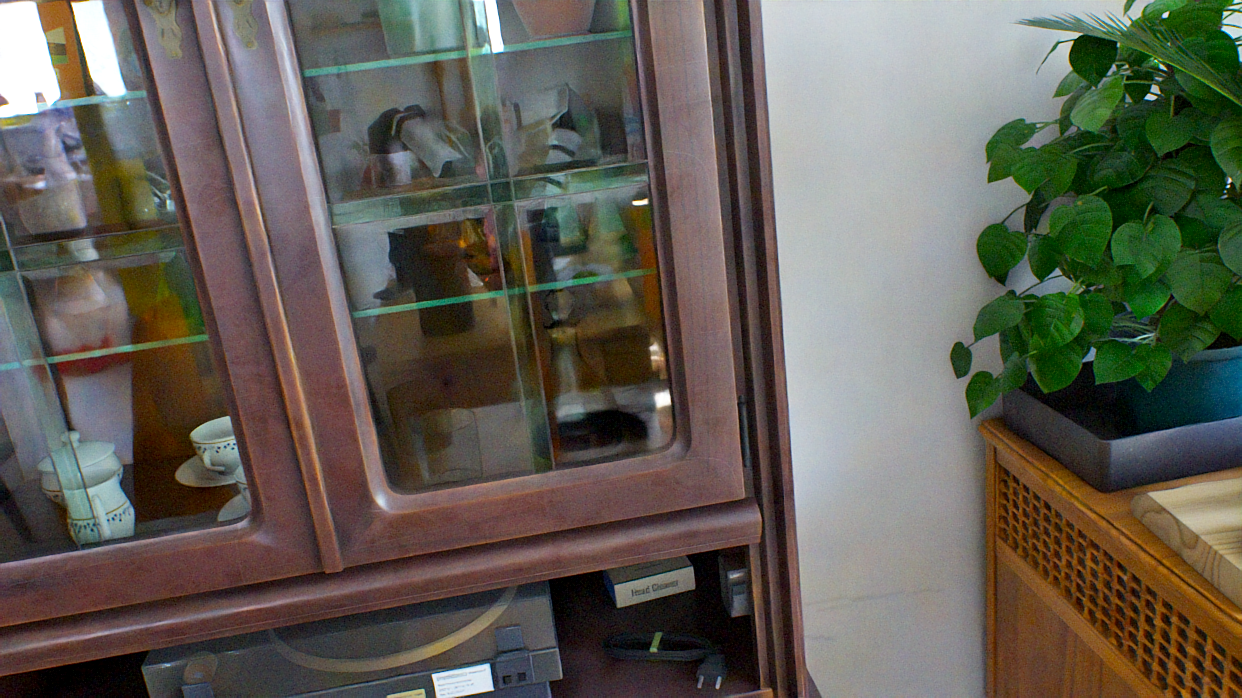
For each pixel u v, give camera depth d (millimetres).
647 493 1049
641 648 1263
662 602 1353
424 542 1030
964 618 1671
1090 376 1506
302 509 1001
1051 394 1502
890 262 1464
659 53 917
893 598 1640
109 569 991
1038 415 1392
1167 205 1210
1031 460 1393
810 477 1552
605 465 1043
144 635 1013
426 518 1022
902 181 1430
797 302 1463
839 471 1556
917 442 1560
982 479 1596
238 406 960
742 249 994
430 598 1058
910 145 1416
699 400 1025
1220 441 1283
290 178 905
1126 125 1240
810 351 1489
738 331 1028
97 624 1007
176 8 849
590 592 1397
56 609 996
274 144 894
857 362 1505
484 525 1033
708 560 1440
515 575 1055
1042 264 1247
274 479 987
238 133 880
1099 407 1509
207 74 863
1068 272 1415
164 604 1020
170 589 1006
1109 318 1236
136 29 858
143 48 863
